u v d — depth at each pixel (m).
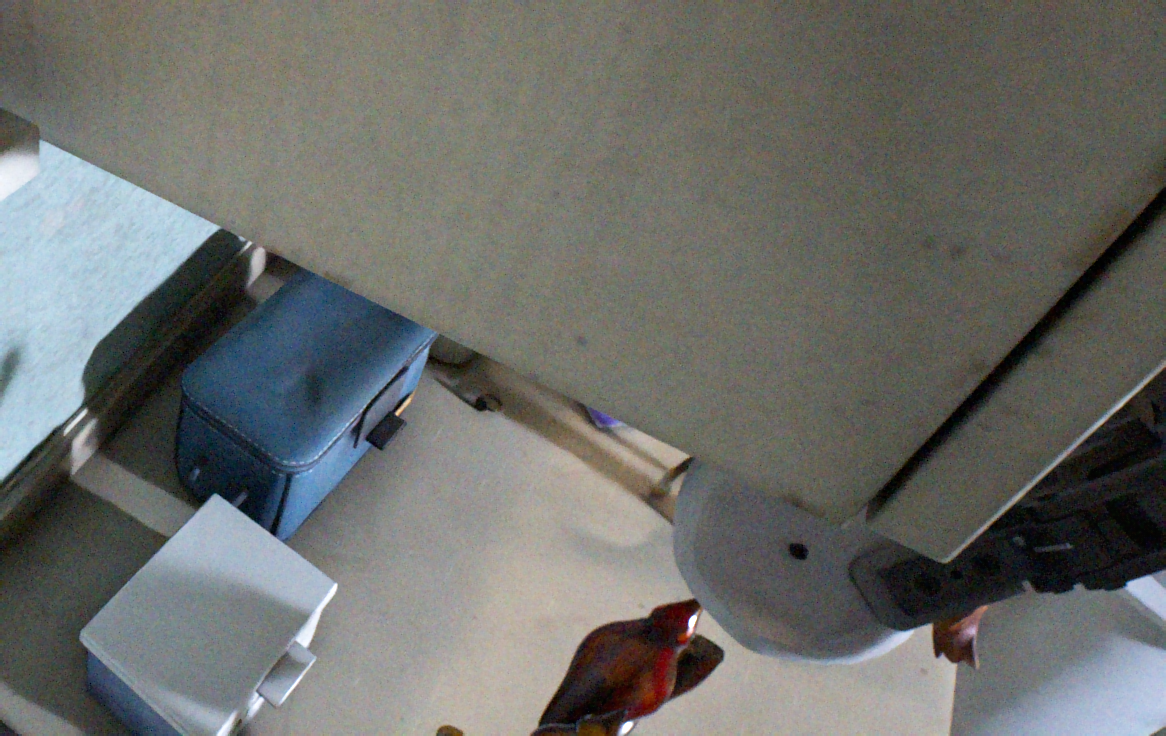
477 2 0.207
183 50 0.264
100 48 0.283
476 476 0.802
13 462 0.731
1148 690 0.924
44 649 0.689
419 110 0.229
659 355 0.222
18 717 0.655
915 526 0.207
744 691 0.673
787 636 0.327
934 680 0.681
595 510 0.779
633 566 0.743
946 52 0.162
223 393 0.712
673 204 0.203
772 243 0.195
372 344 0.750
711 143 0.192
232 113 0.265
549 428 0.839
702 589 0.346
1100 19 0.149
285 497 0.699
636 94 0.197
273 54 0.247
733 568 0.342
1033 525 0.283
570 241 0.222
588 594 0.725
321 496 0.762
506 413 0.850
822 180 0.183
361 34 0.228
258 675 0.597
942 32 0.161
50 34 0.293
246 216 0.281
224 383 0.719
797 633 0.327
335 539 0.757
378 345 0.749
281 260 0.993
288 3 0.236
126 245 0.730
